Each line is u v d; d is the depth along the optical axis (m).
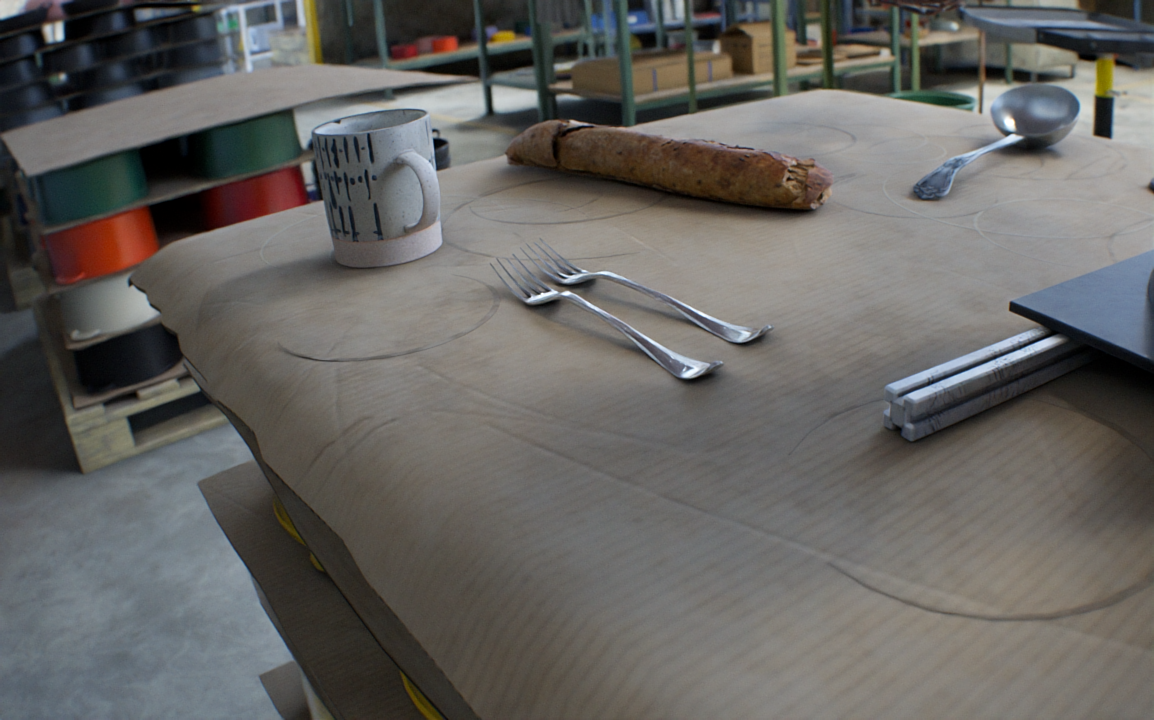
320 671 0.650
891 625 0.305
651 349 0.512
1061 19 2.502
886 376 0.468
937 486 0.376
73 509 1.901
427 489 0.413
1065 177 0.780
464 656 0.333
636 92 4.204
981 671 0.278
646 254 0.663
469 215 0.791
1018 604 0.304
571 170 0.871
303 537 0.597
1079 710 0.255
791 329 0.529
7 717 1.308
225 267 0.729
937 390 0.406
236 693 1.378
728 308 0.564
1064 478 0.369
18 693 1.363
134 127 2.190
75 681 1.397
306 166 4.830
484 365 0.520
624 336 0.539
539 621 0.332
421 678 0.471
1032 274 0.577
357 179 0.659
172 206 2.531
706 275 0.617
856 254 0.632
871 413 0.436
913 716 0.266
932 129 0.972
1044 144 0.858
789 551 0.348
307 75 2.716
